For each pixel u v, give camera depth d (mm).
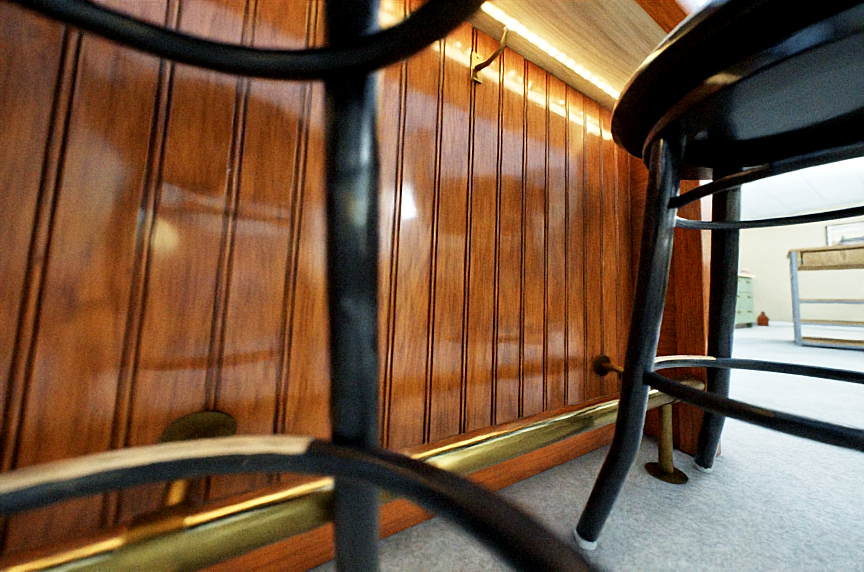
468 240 455
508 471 462
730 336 465
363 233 163
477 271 461
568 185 594
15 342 227
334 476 156
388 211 389
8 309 225
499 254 488
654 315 348
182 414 273
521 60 539
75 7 126
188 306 279
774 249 4308
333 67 152
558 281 561
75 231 245
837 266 2160
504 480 457
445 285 429
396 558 330
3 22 231
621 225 689
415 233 408
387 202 389
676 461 546
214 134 297
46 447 231
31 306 231
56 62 244
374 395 175
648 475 499
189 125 287
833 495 457
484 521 115
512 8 455
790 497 450
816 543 363
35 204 235
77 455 239
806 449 602
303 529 202
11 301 226
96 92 255
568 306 573
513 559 102
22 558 152
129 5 269
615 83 606
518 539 105
